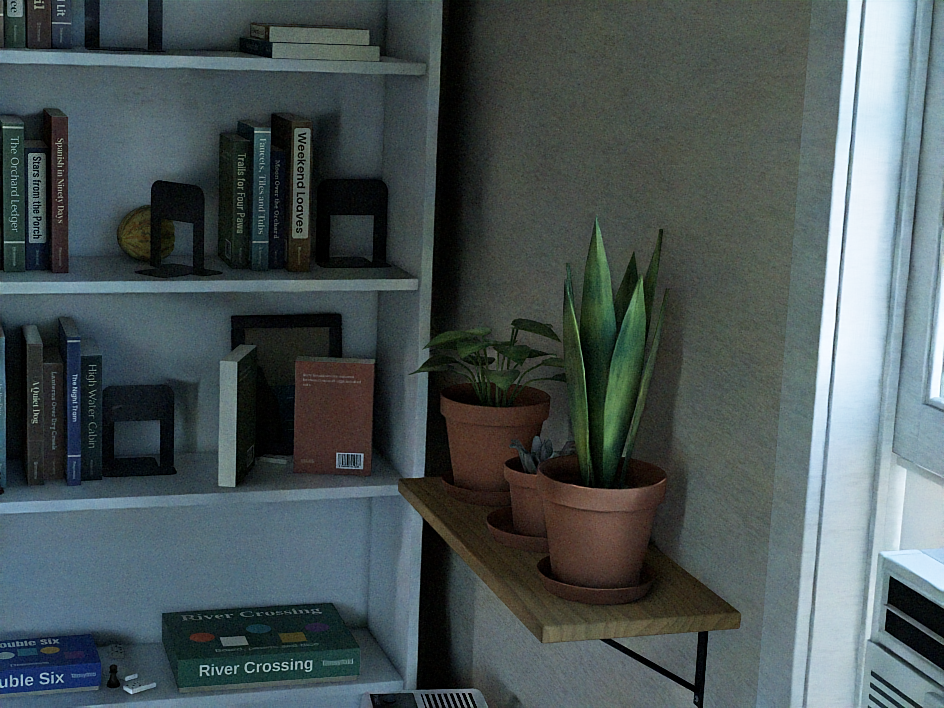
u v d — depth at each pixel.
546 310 2.559
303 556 3.077
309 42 2.663
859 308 1.751
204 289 2.673
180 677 2.807
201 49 2.847
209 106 2.870
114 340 2.900
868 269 1.745
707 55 2.025
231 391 2.749
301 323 2.974
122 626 3.003
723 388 2.002
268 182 2.761
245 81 2.879
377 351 3.033
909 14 1.702
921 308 1.731
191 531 3.006
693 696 2.096
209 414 2.974
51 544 2.937
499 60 2.741
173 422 2.868
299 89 2.909
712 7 2.010
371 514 3.096
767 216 1.890
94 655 2.829
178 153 2.870
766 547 1.908
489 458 2.321
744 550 1.959
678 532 2.128
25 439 2.766
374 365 2.851
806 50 1.801
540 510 2.159
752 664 1.945
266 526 3.045
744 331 1.948
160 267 2.764
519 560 2.116
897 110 1.719
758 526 1.925
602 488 1.929
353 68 2.674
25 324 2.851
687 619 1.947
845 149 1.716
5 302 2.834
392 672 2.938
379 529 3.044
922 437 1.734
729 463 1.991
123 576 2.986
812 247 1.762
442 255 3.059
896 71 1.710
